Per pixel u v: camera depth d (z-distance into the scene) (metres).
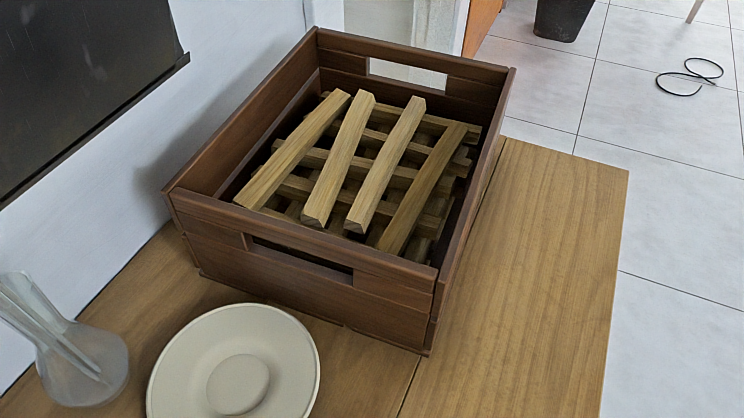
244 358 0.437
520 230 0.547
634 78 2.155
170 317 0.469
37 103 0.313
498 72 0.533
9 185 0.325
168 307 0.476
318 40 0.589
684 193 1.690
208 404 0.408
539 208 0.569
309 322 0.467
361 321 0.439
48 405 0.412
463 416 0.411
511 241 0.536
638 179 1.733
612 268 0.514
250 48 0.599
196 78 0.525
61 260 0.435
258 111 0.506
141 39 0.375
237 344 0.438
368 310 0.419
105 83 0.362
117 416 0.407
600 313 0.478
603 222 0.556
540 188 0.591
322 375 0.433
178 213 0.418
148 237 0.534
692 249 1.528
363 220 0.441
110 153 0.449
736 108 2.020
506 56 2.260
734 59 2.272
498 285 0.498
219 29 0.535
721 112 2.000
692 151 1.837
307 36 0.570
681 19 2.521
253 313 0.452
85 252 0.458
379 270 0.366
